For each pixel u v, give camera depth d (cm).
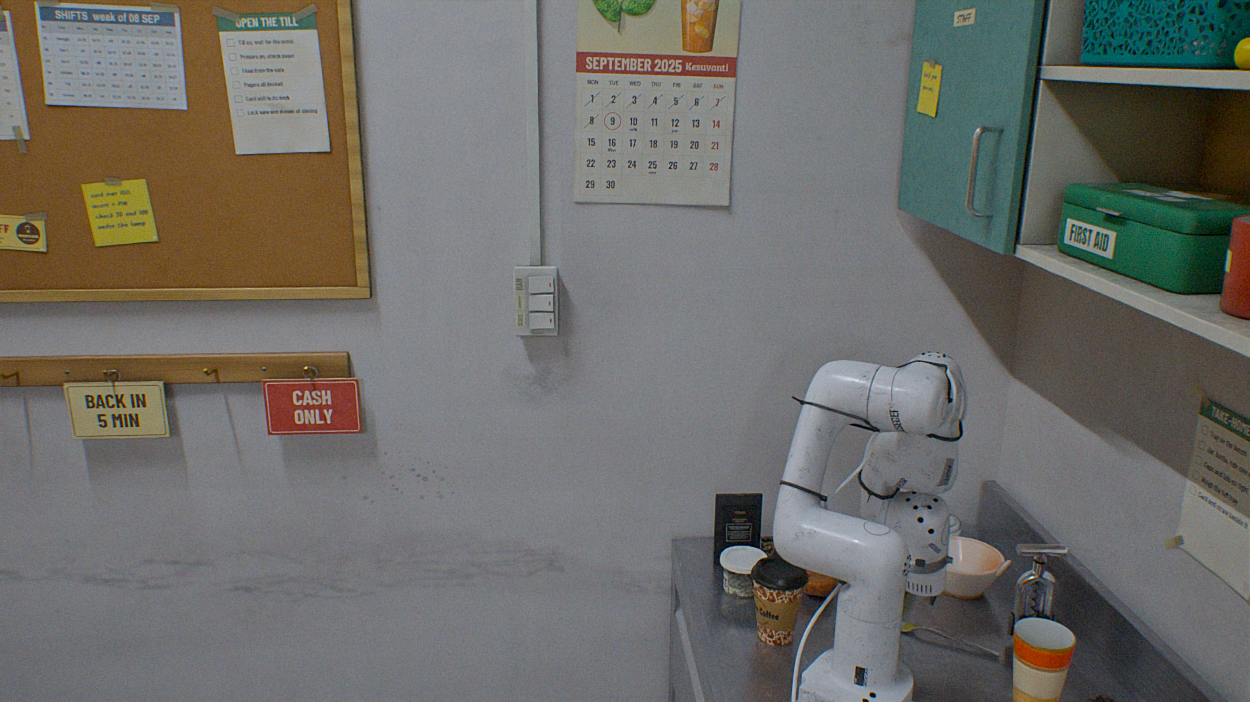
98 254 157.8
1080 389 154.6
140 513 172.5
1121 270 108.3
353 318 165.4
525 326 164.6
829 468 180.4
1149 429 137.0
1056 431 162.1
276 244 159.6
